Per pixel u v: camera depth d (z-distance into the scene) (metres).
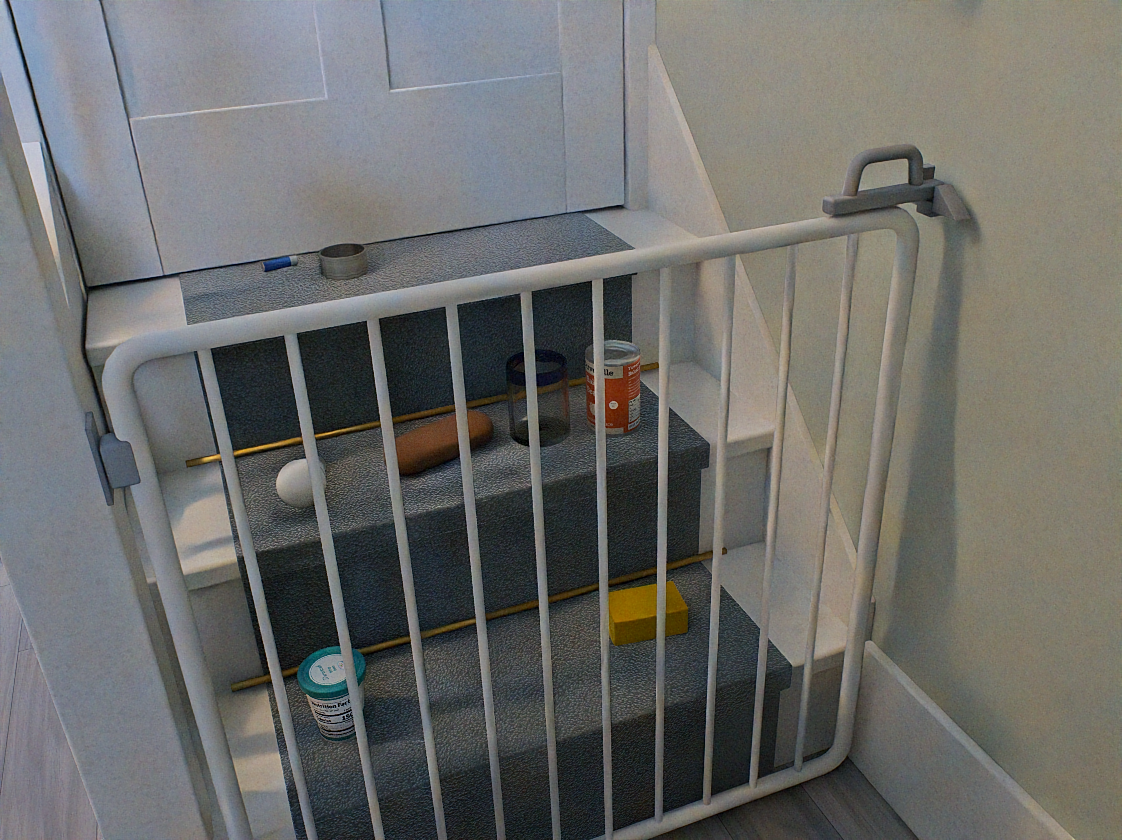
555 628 1.314
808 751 1.369
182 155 1.332
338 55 1.350
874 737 1.293
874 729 1.289
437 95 1.420
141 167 1.320
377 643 1.287
